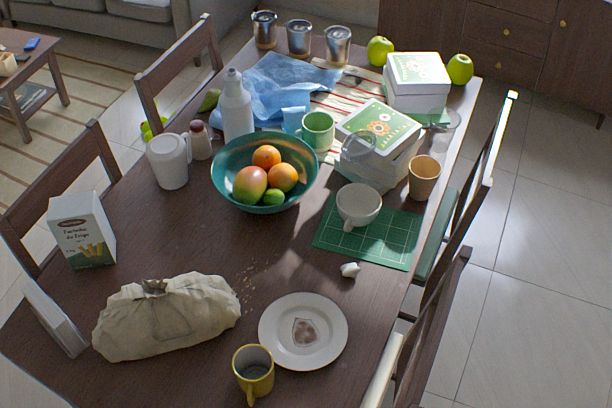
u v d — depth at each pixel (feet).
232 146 4.711
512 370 6.113
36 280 4.336
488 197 7.980
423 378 3.090
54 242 7.386
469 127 9.045
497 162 8.482
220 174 4.588
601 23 7.548
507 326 6.524
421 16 9.005
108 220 4.460
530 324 6.528
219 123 5.083
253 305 3.935
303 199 4.623
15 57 8.093
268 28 5.955
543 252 7.287
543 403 5.791
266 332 3.728
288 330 3.773
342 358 3.654
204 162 4.919
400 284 4.056
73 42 11.022
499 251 7.312
